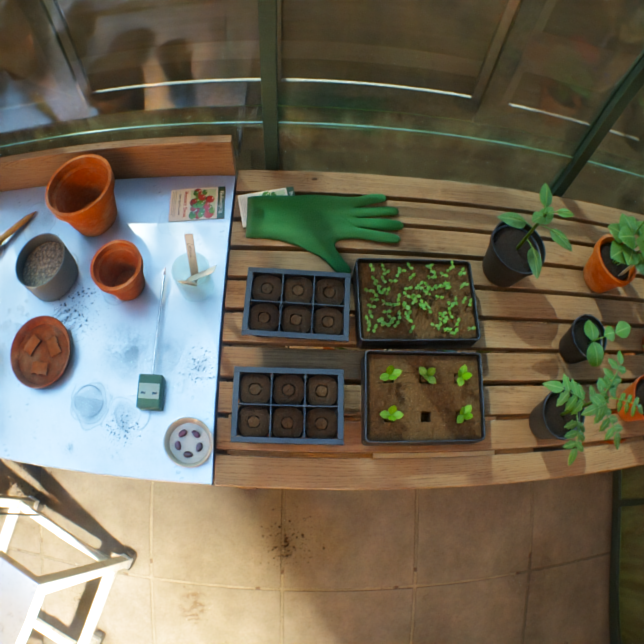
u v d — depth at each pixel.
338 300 0.855
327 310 0.849
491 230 0.972
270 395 0.805
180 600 1.419
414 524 1.535
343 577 1.473
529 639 1.389
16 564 0.804
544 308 0.921
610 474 1.594
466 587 1.464
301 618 1.420
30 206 0.954
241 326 0.885
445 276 0.871
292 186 0.981
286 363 0.867
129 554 1.404
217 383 0.857
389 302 0.865
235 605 1.426
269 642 1.386
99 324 0.875
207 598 1.428
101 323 0.876
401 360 0.835
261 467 0.810
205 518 1.516
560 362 0.887
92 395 0.833
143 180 0.977
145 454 0.806
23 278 0.851
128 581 1.427
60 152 0.871
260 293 0.853
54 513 1.482
